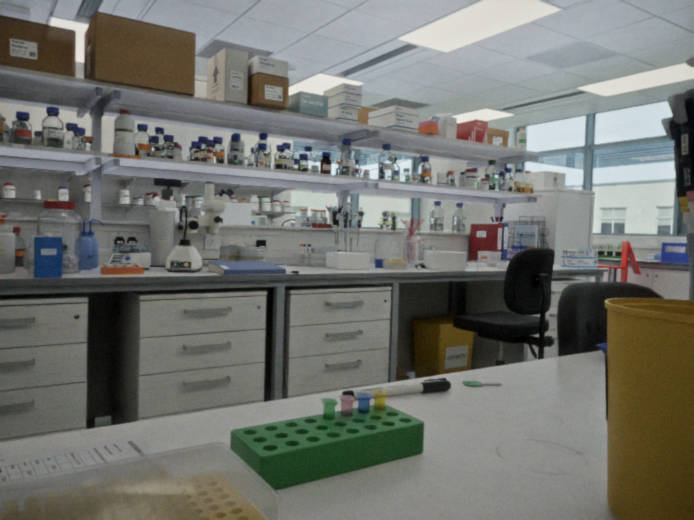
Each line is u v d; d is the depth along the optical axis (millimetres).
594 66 5092
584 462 483
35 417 2041
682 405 342
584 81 5580
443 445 513
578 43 4514
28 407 2028
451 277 3145
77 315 2098
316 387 2695
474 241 4130
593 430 565
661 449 351
